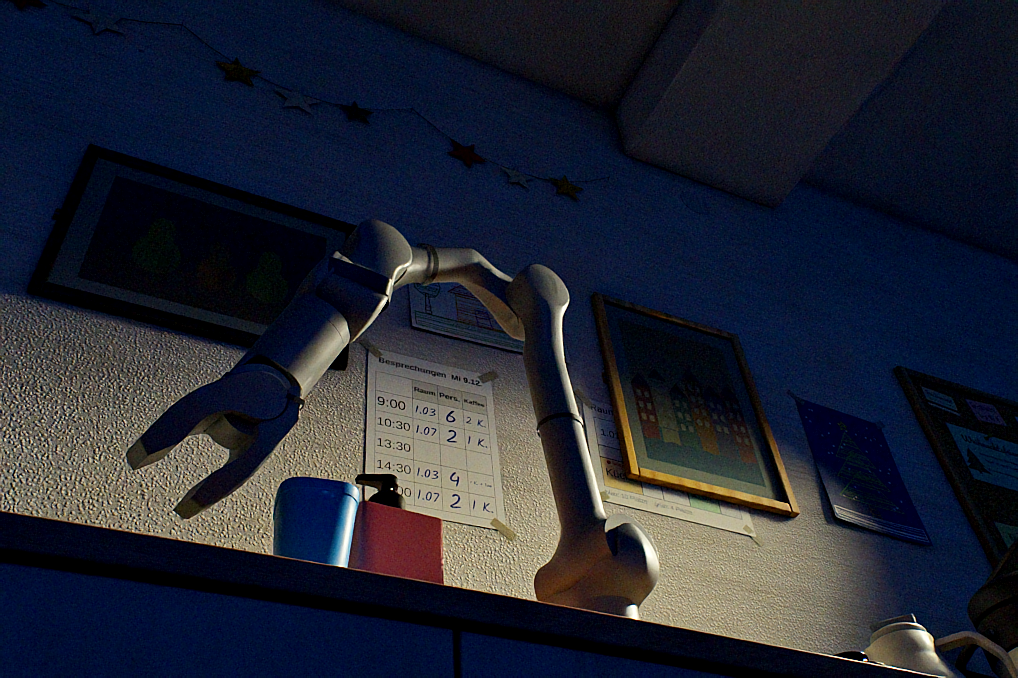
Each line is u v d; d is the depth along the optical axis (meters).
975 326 2.460
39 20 1.673
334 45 2.050
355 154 1.808
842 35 2.096
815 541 1.612
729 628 1.395
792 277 2.226
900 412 2.015
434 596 0.656
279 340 0.830
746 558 1.511
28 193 1.390
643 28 2.268
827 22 2.071
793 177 2.363
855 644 1.485
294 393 0.805
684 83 2.153
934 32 2.329
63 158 1.468
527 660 0.661
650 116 2.212
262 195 1.609
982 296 2.609
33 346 1.217
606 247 1.968
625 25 2.259
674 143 2.267
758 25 2.065
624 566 0.825
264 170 1.657
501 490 1.385
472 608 0.662
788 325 2.067
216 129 1.678
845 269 2.372
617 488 1.492
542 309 1.059
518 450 1.457
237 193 1.561
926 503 1.827
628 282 1.913
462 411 1.461
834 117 2.245
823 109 2.227
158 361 1.282
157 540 0.598
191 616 0.582
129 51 1.723
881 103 2.462
